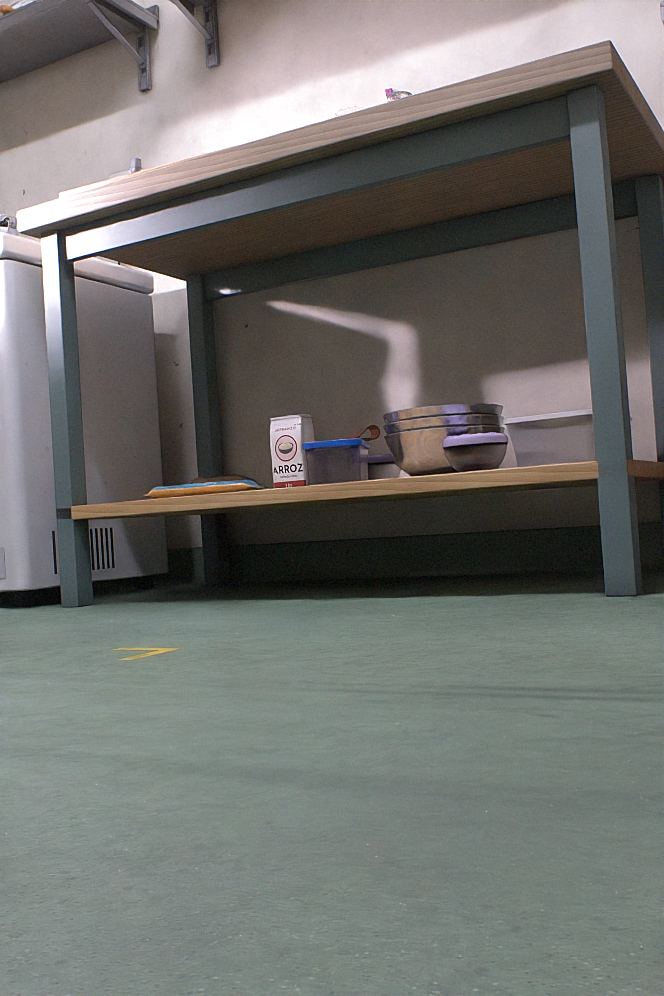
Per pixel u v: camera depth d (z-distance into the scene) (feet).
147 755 2.196
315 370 8.355
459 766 1.925
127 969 1.113
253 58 8.631
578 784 1.742
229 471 8.793
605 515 5.174
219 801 1.789
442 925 1.180
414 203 7.029
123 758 2.181
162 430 9.155
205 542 8.566
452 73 7.724
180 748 2.247
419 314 7.885
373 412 8.093
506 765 1.908
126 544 8.143
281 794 1.809
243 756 2.130
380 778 1.876
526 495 7.472
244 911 1.265
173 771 2.035
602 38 7.148
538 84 5.204
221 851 1.509
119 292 8.283
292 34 8.434
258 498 6.228
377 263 7.782
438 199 6.972
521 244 7.469
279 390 8.531
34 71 9.924
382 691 2.818
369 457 7.079
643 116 5.691
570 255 7.287
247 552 8.696
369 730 2.310
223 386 8.816
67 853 1.542
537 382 7.421
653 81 6.976
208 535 8.550
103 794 1.885
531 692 2.647
